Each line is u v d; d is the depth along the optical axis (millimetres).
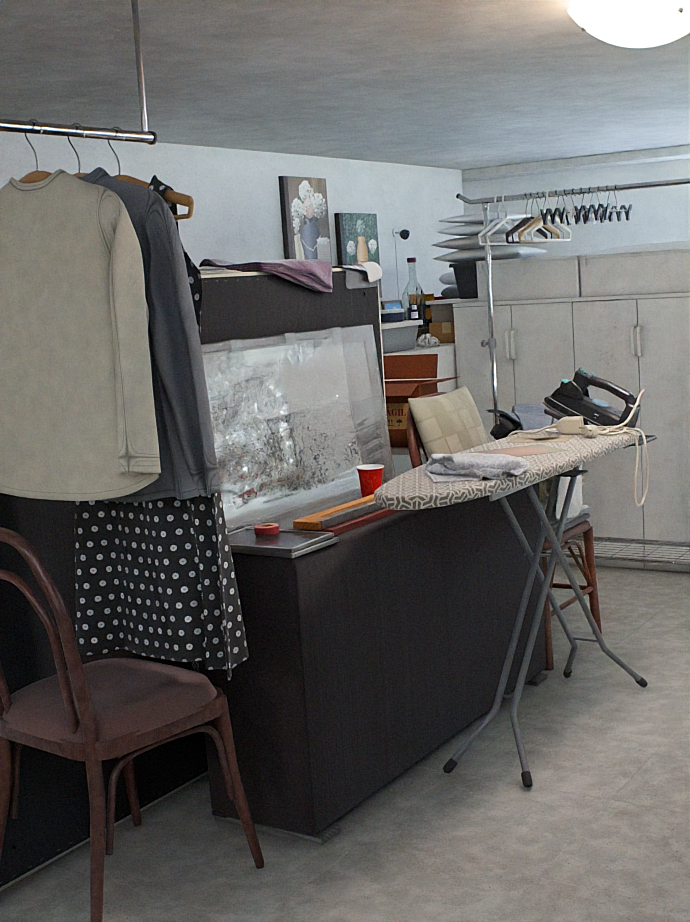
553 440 3564
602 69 4316
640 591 5088
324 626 2957
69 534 2979
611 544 5199
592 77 4485
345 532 3119
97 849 2525
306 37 3447
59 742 2554
